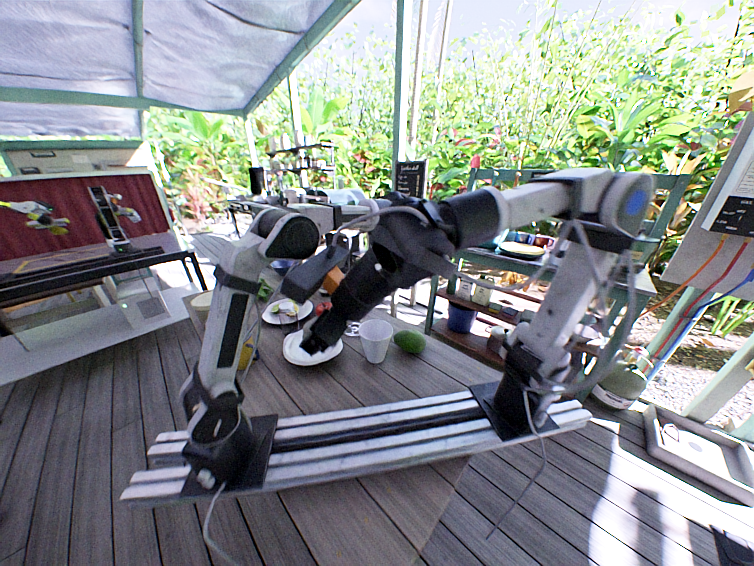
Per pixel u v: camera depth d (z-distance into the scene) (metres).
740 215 0.827
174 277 3.130
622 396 1.243
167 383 1.514
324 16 2.117
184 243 1.808
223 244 4.634
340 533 0.324
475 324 1.939
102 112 3.068
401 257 0.214
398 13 1.638
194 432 0.279
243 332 0.304
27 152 3.285
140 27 1.774
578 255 0.317
